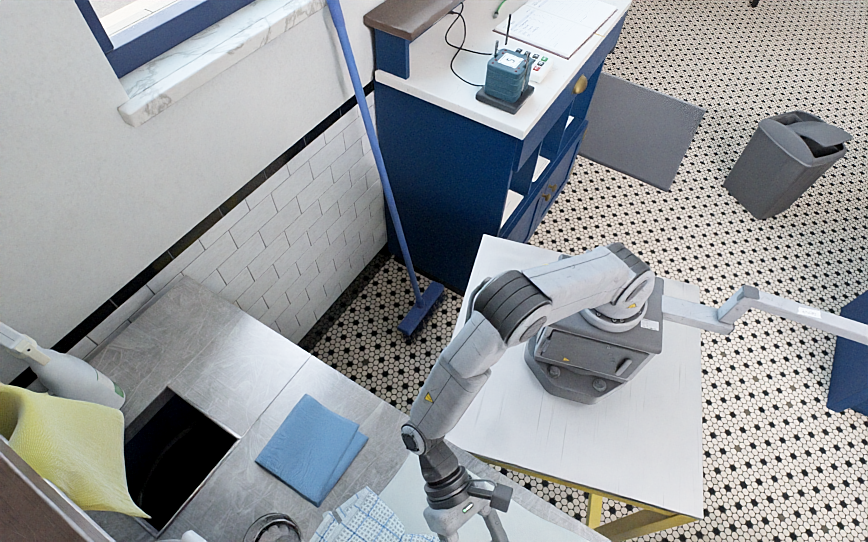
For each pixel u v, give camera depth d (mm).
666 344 1062
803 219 2419
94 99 773
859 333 743
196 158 1007
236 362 928
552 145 1930
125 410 867
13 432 422
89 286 924
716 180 2559
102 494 454
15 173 722
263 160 1187
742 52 3302
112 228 911
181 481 1172
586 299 609
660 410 976
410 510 789
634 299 768
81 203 835
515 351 1042
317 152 1366
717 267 2227
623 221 2370
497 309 485
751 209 2411
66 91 731
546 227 2332
